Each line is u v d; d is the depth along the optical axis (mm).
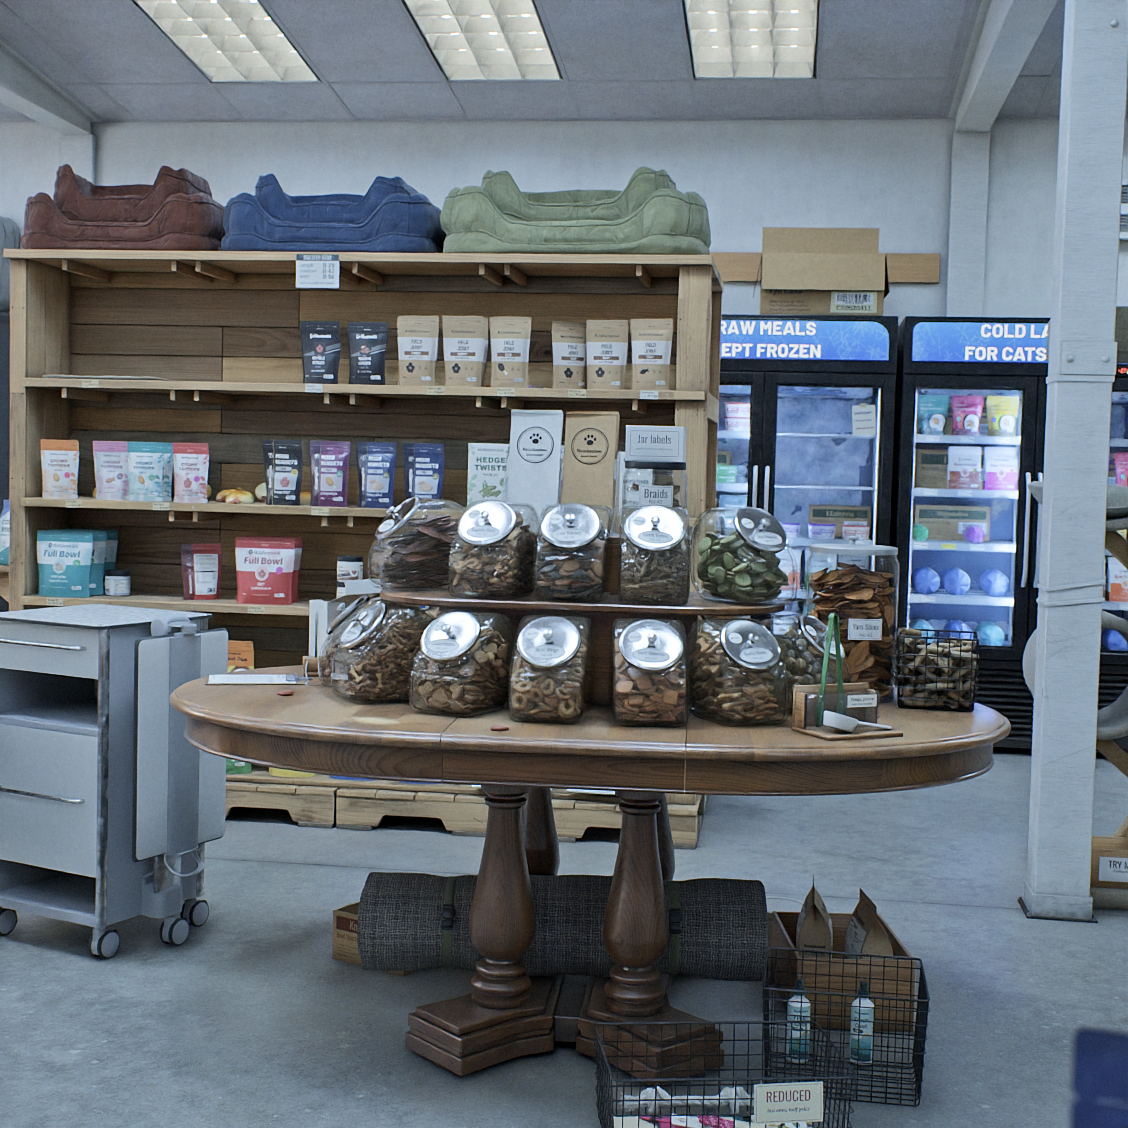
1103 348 4718
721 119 8374
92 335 6238
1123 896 4938
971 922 4763
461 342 5684
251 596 5830
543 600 3695
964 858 5546
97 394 6128
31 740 4273
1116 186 4695
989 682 8274
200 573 5958
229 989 4000
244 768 5892
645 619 3736
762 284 7704
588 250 5550
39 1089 3355
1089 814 4801
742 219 8396
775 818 6093
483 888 3576
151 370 6211
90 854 4184
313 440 6135
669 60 7617
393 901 3765
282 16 7306
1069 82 4704
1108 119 4689
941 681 3803
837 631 3463
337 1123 3217
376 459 5757
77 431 6266
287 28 7442
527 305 5991
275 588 5825
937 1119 3315
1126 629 5058
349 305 6087
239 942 4385
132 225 5793
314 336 5771
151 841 4188
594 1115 3287
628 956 3534
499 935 3550
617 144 8467
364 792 5718
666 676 3466
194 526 6221
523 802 3585
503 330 5667
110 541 6152
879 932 3866
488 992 3570
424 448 5732
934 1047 3726
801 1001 3378
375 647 3721
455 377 5677
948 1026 3869
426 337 5704
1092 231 4711
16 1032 3677
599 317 5955
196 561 5962
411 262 5656
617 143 8467
